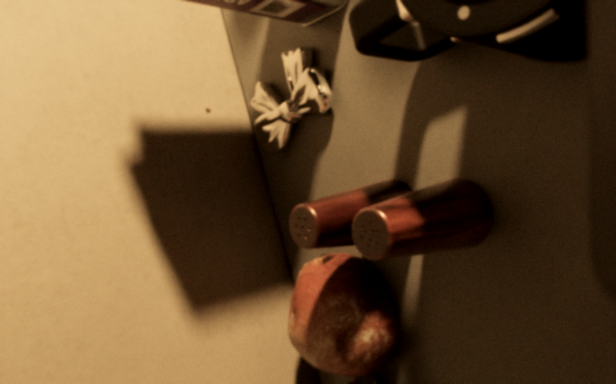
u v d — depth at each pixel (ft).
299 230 1.015
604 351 0.875
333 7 1.266
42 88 1.257
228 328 1.377
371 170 1.257
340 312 1.163
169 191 1.394
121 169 1.324
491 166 1.006
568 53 0.799
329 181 1.381
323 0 1.221
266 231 1.569
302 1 1.197
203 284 1.371
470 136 1.036
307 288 1.227
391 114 1.191
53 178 1.205
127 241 1.272
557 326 0.935
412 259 1.184
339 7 1.272
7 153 1.156
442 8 0.692
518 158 0.962
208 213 1.453
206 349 1.317
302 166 1.465
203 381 1.284
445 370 1.141
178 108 1.502
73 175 1.238
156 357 1.227
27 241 1.125
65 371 1.092
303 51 1.351
